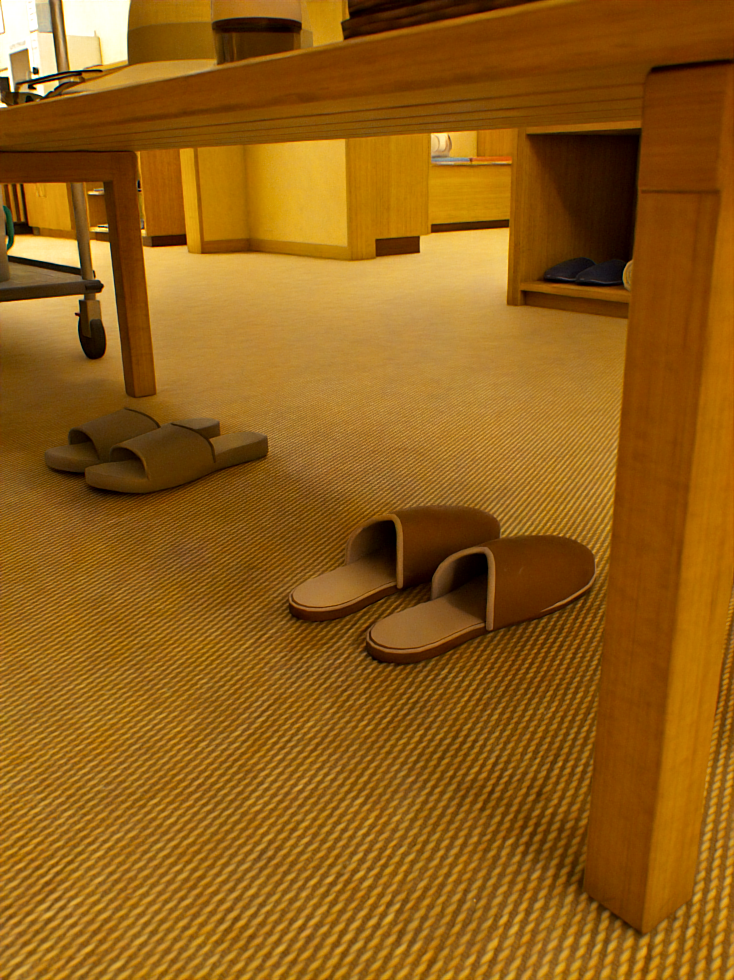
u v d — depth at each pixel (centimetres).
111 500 111.3
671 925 47.7
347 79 47.4
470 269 358.5
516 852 52.9
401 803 57.2
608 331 218.9
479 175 572.3
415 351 199.1
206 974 45.3
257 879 51.3
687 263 36.5
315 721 65.9
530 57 37.9
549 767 60.4
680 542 39.7
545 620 80.0
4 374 183.4
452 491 112.3
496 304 265.4
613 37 34.7
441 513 90.0
